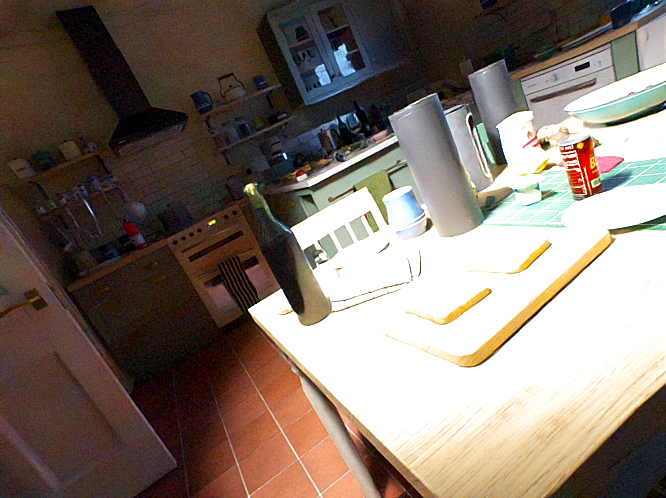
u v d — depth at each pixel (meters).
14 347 1.591
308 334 0.770
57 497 1.704
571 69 2.583
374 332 0.668
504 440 0.380
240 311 3.225
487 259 0.656
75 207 3.204
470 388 0.460
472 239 0.791
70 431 1.707
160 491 1.792
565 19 3.042
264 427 1.892
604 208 0.691
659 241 0.562
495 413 0.413
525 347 0.482
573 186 0.777
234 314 3.208
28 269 1.585
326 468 1.495
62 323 1.648
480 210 0.907
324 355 0.671
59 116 3.123
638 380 0.379
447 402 0.456
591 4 2.887
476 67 3.878
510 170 1.197
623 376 0.389
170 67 3.405
